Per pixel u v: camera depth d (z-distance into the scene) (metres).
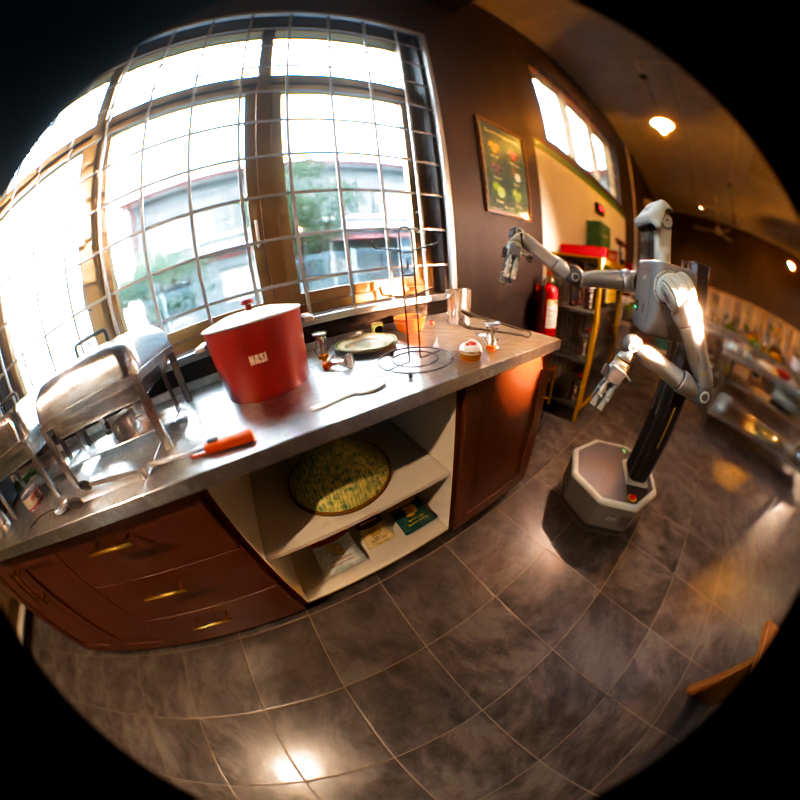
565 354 1.684
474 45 0.455
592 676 0.398
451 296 1.028
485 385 0.741
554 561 0.899
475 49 0.480
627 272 0.729
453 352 0.784
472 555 1.017
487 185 1.019
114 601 0.316
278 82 0.411
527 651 0.589
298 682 0.543
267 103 0.461
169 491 0.356
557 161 1.171
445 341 0.891
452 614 0.790
